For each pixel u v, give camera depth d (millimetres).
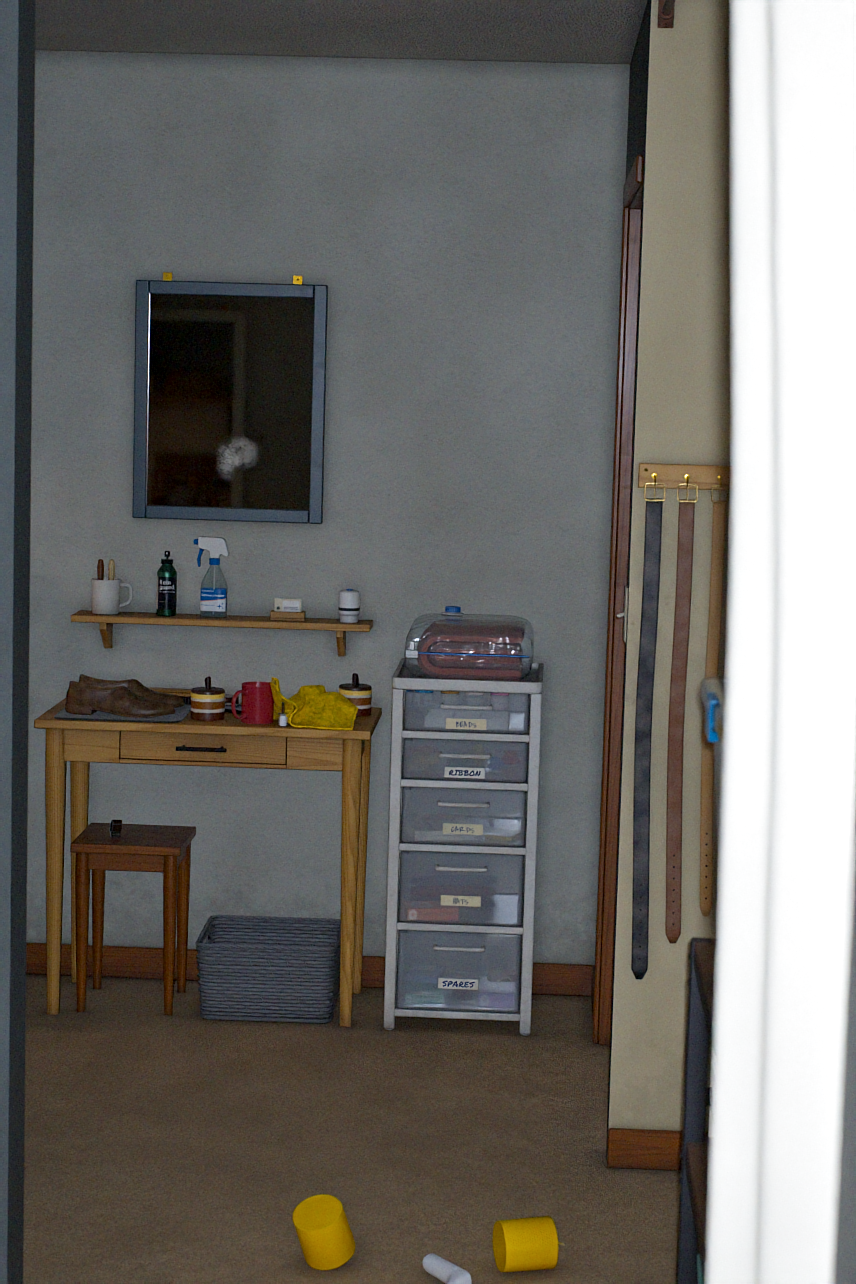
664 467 5021
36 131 6396
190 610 6521
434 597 6488
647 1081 5186
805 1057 1424
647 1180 5129
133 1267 4566
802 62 1374
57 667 6556
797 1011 1424
